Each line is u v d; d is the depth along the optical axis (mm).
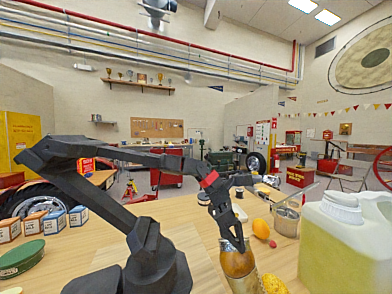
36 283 327
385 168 4414
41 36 3328
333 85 5708
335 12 4869
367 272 225
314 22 5309
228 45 5223
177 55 4549
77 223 522
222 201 294
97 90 3813
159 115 4470
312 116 6499
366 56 4777
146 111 4317
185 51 4485
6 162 2062
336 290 261
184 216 599
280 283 304
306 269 323
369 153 4383
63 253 409
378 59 4514
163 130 4527
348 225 253
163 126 4518
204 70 4674
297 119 6965
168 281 280
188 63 4614
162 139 4559
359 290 231
